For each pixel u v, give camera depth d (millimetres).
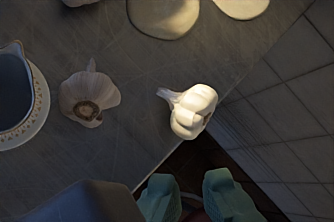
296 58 634
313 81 645
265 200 1183
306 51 605
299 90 689
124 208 78
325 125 708
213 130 1095
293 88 698
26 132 247
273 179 1045
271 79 726
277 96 752
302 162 867
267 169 1027
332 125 692
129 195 86
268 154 959
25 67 266
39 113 252
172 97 358
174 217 209
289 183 992
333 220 964
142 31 387
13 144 243
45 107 255
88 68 352
